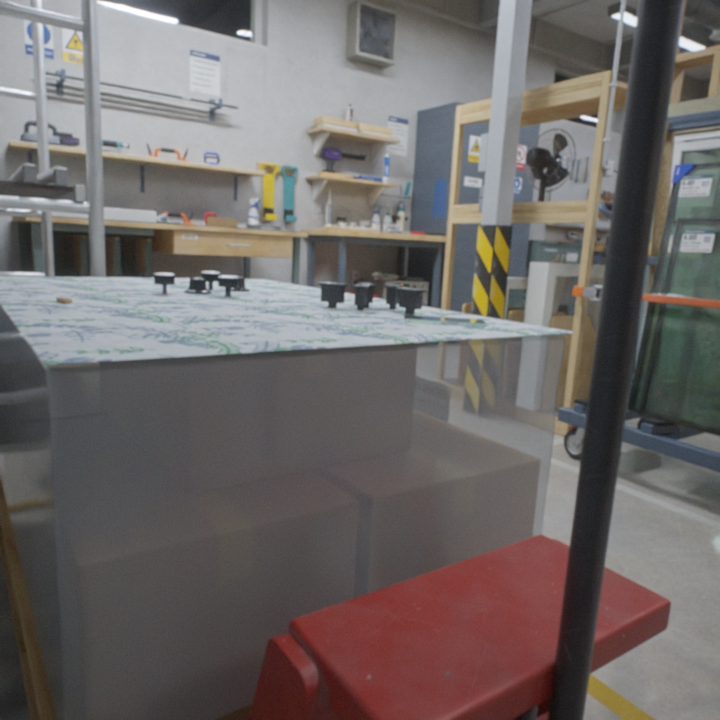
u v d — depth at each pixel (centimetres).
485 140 277.7
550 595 68.7
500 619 63.7
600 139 245.3
